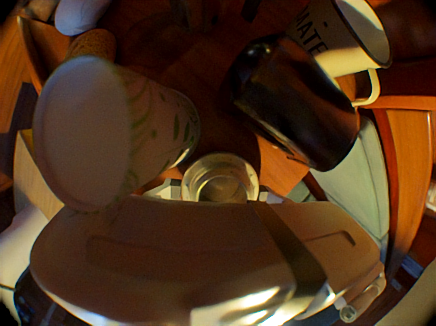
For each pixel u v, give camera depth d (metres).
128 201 0.072
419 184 0.115
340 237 0.070
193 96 0.133
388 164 0.211
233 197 0.155
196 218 0.073
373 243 0.058
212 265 0.051
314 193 0.828
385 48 0.059
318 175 0.531
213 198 0.159
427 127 0.068
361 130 0.170
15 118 0.216
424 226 0.190
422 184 0.107
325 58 0.092
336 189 0.430
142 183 0.054
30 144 0.176
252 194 0.119
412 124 0.093
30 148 0.172
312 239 0.068
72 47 0.069
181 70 0.125
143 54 0.115
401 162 0.147
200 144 0.144
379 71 0.124
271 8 0.114
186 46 0.119
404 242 0.204
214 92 0.134
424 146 0.084
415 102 0.062
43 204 0.196
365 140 0.171
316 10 0.062
